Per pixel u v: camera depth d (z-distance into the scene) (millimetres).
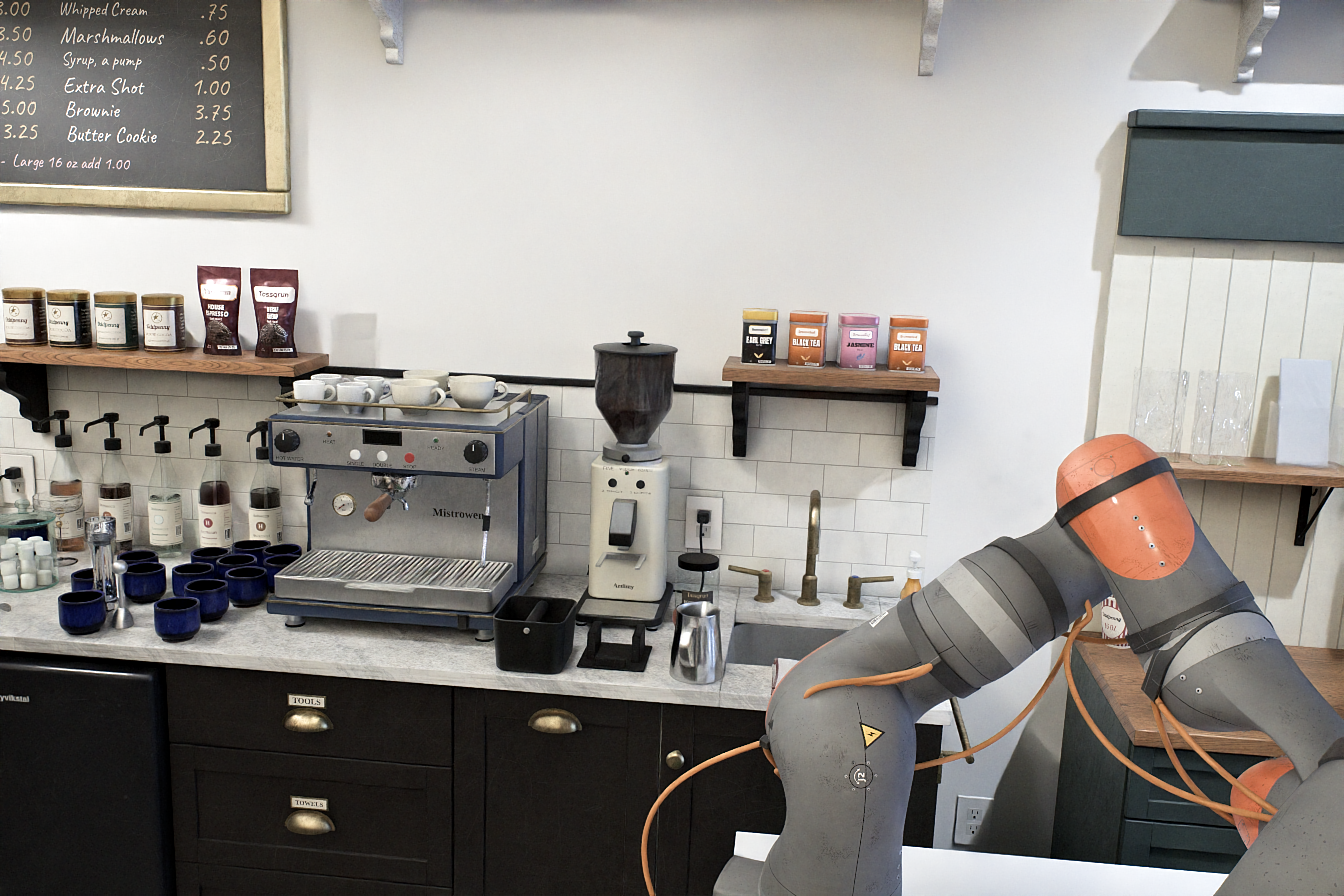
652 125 2712
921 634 1415
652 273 2775
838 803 1363
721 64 2670
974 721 2885
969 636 1385
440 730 2371
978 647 1384
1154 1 2542
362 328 2881
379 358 2890
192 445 2980
